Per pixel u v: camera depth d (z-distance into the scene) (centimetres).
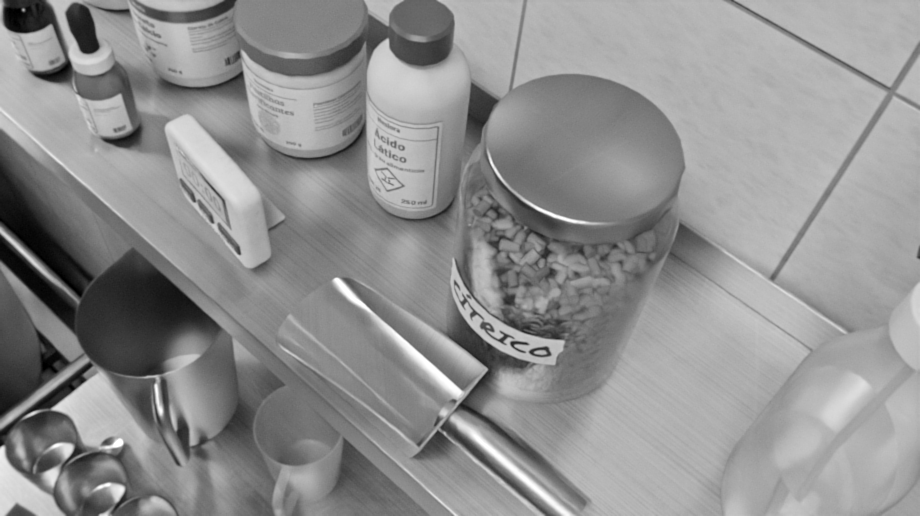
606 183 39.0
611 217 37.9
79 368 115.1
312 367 46.4
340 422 49.8
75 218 167.8
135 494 99.1
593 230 37.8
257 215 49.8
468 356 47.4
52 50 59.9
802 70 43.1
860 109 42.2
